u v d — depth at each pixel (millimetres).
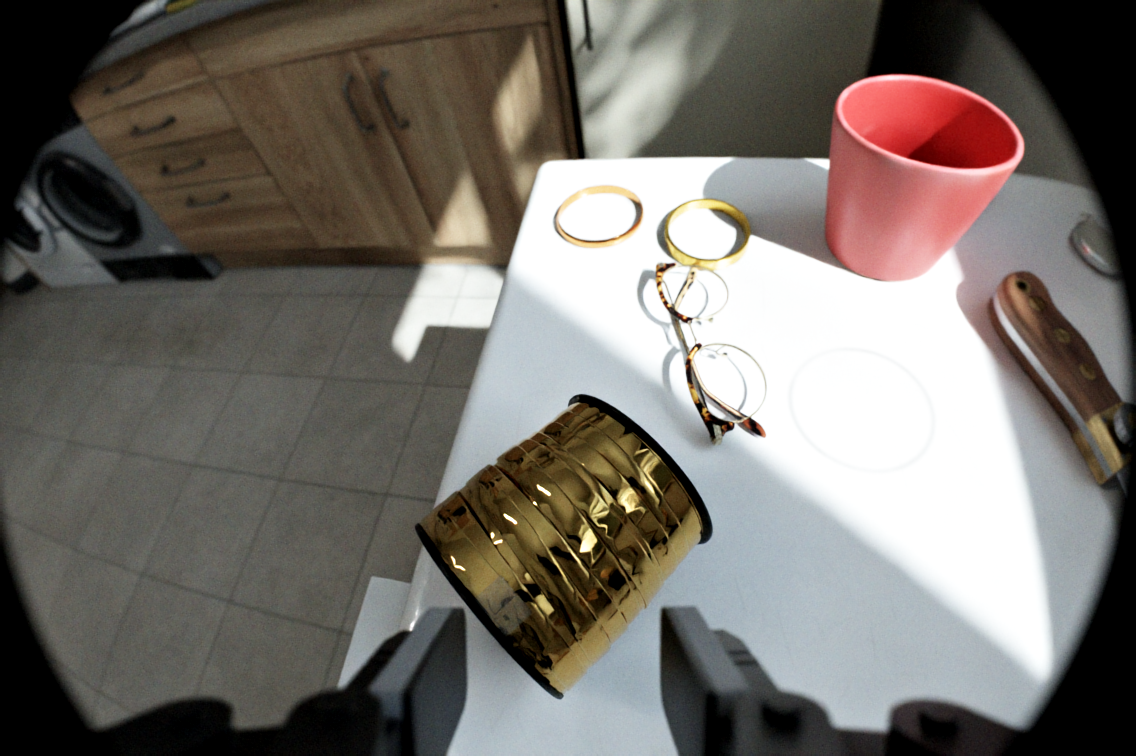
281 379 1507
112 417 1550
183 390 1556
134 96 1147
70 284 2027
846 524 240
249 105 1154
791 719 57
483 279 1600
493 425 302
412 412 1365
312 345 1563
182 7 931
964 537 226
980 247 318
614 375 308
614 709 214
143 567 1231
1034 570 211
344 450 1333
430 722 76
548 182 422
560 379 312
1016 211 332
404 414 1365
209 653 1085
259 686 1033
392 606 271
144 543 1270
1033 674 187
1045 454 238
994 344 278
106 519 1332
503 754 210
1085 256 294
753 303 321
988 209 336
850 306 308
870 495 246
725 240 355
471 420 307
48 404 1655
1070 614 195
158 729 51
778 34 808
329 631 1081
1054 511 222
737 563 239
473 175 1253
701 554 244
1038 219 325
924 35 994
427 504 1212
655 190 395
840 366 287
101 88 1120
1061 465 233
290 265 1780
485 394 315
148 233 1640
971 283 304
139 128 1241
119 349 1735
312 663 1047
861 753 56
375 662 84
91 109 1182
